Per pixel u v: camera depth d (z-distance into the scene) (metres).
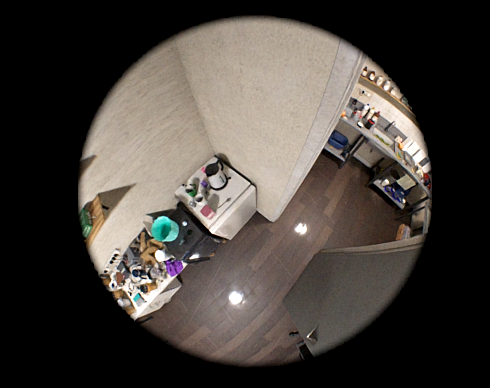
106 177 0.584
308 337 0.546
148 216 1.095
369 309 0.402
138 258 0.941
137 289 0.839
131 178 0.763
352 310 0.502
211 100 0.696
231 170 1.269
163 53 0.419
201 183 1.171
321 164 2.313
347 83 0.252
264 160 0.830
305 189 2.107
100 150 0.472
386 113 1.365
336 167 2.286
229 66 0.428
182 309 1.365
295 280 1.556
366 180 2.168
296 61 0.282
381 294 0.407
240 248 1.752
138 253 0.974
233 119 0.713
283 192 0.980
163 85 0.572
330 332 0.487
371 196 2.028
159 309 1.321
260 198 1.465
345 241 1.738
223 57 0.401
